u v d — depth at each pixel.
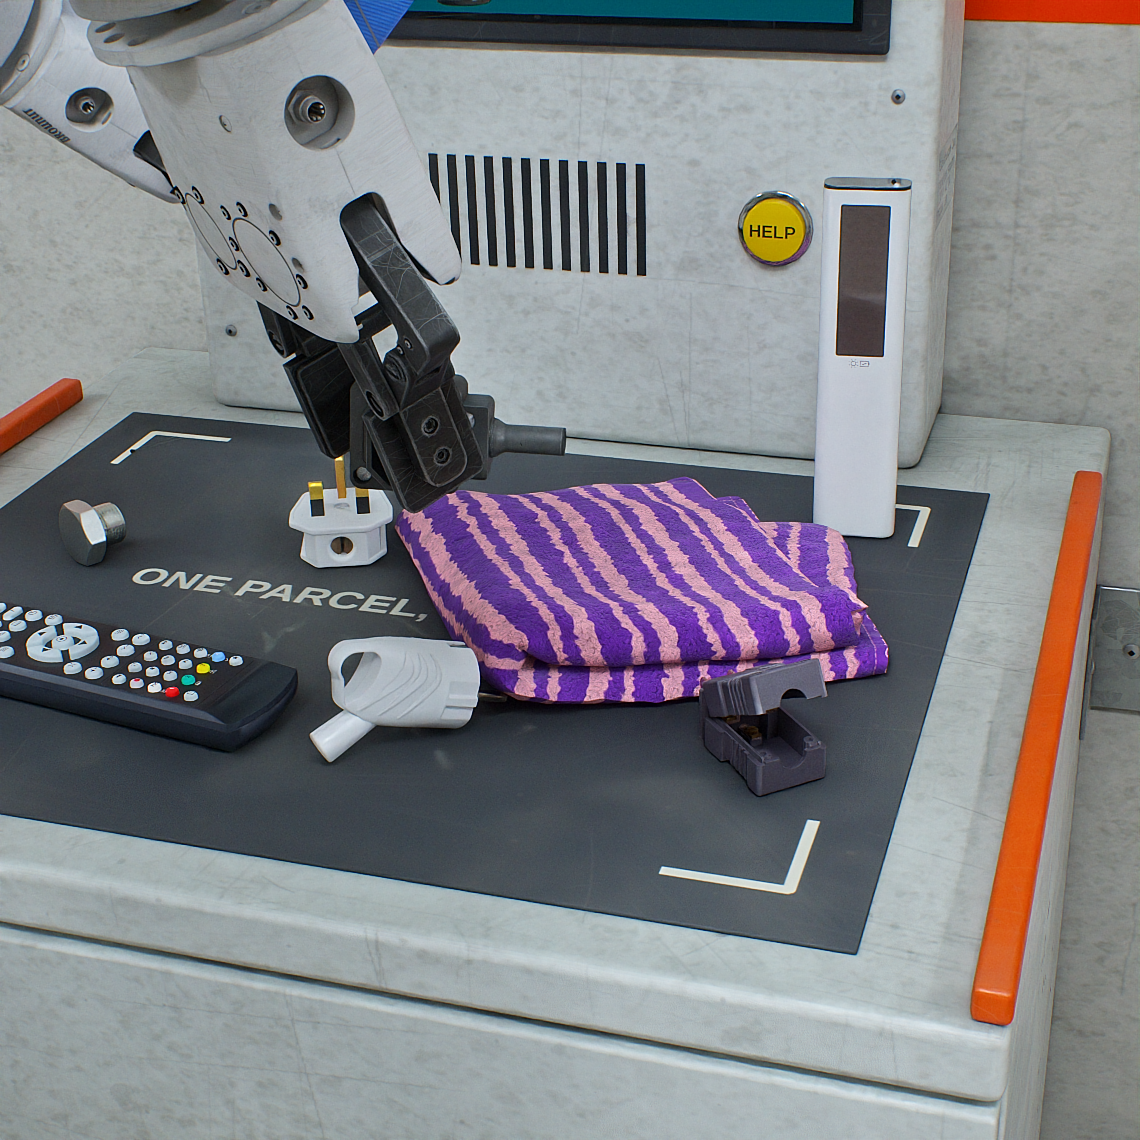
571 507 0.925
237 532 0.985
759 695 0.733
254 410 1.144
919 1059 0.636
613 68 0.986
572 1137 0.698
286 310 0.601
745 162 0.987
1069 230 1.048
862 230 0.888
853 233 0.889
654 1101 0.679
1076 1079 1.288
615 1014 0.667
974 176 1.051
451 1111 0.711
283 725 0.810
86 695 0.804
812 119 0.967
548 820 0.740
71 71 0.821
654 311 1.037
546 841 0.727
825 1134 0.662
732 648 0.809
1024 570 0.925
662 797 0.752
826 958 0.662
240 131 0.542
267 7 0.535
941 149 0.974
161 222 1.217
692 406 1.054
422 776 0.771
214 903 0.704
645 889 0.698
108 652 0.828
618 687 0.807
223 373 1.137
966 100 1.035
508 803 0.751
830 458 0.940
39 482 1.051
